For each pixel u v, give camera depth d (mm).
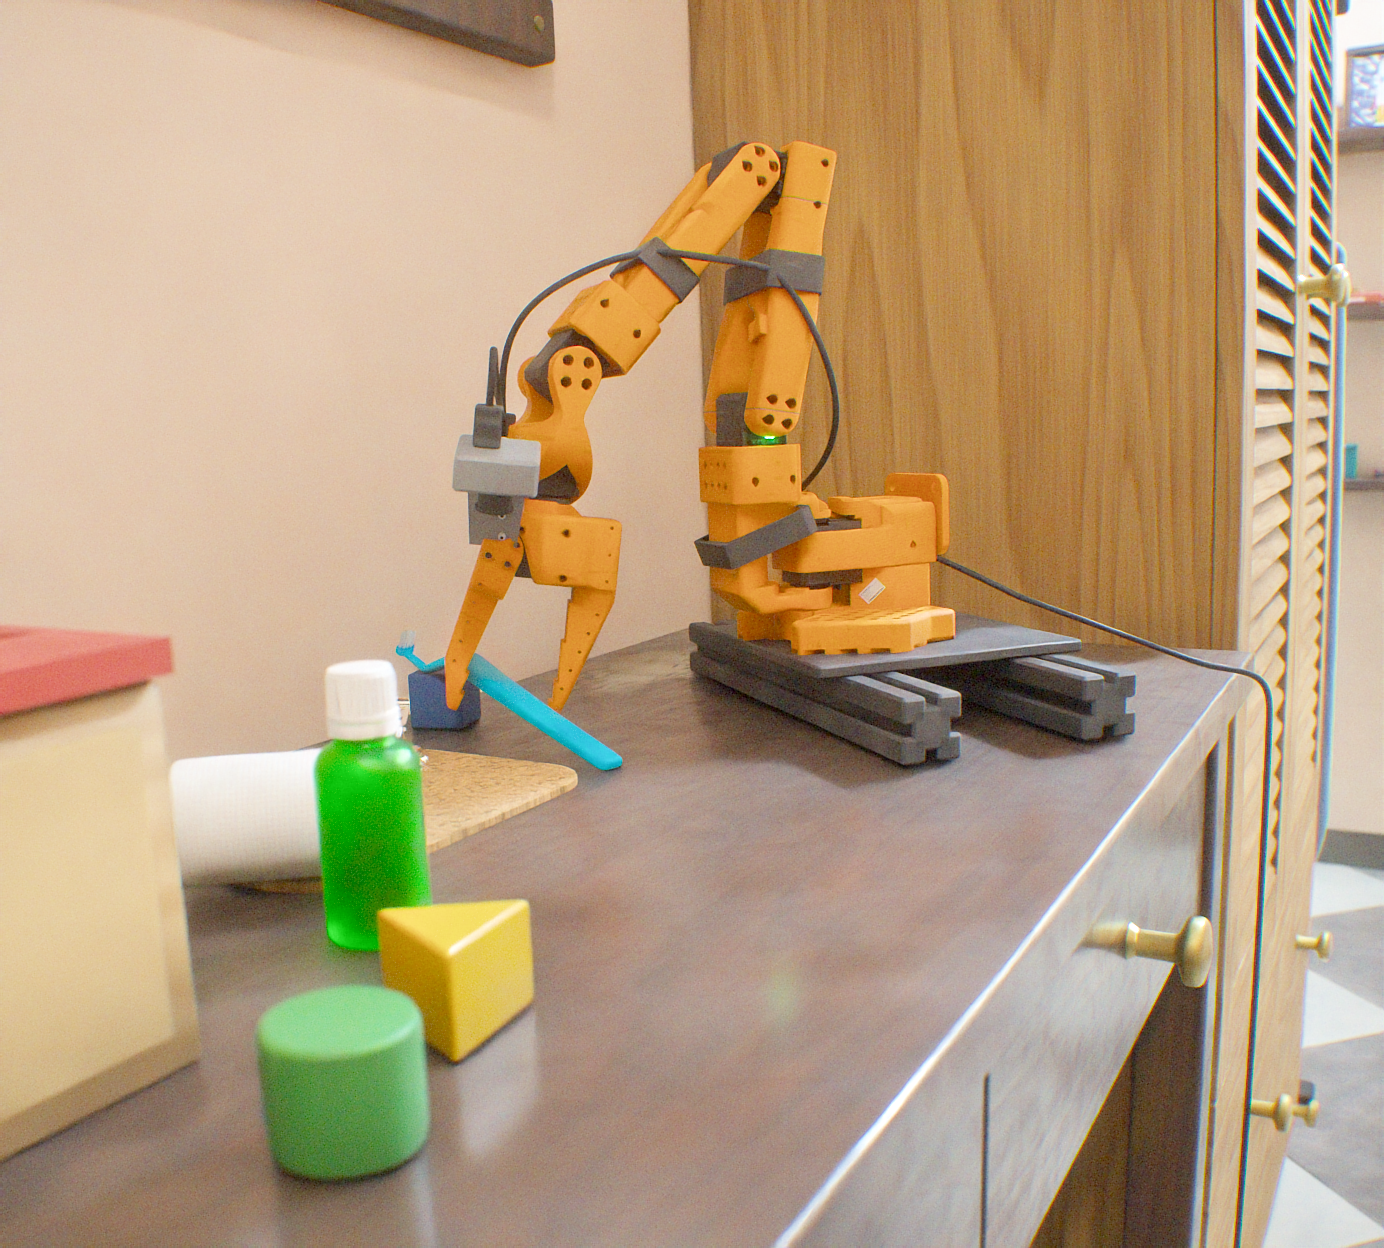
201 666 641
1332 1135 1697
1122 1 827
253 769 452
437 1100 314
